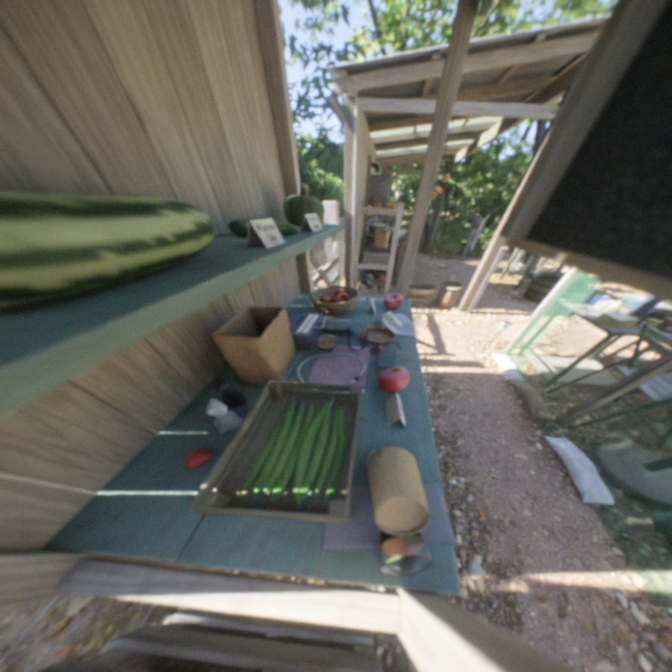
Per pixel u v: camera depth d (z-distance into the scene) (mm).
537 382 1674
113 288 225
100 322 156
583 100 161
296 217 742
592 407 1215
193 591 296
